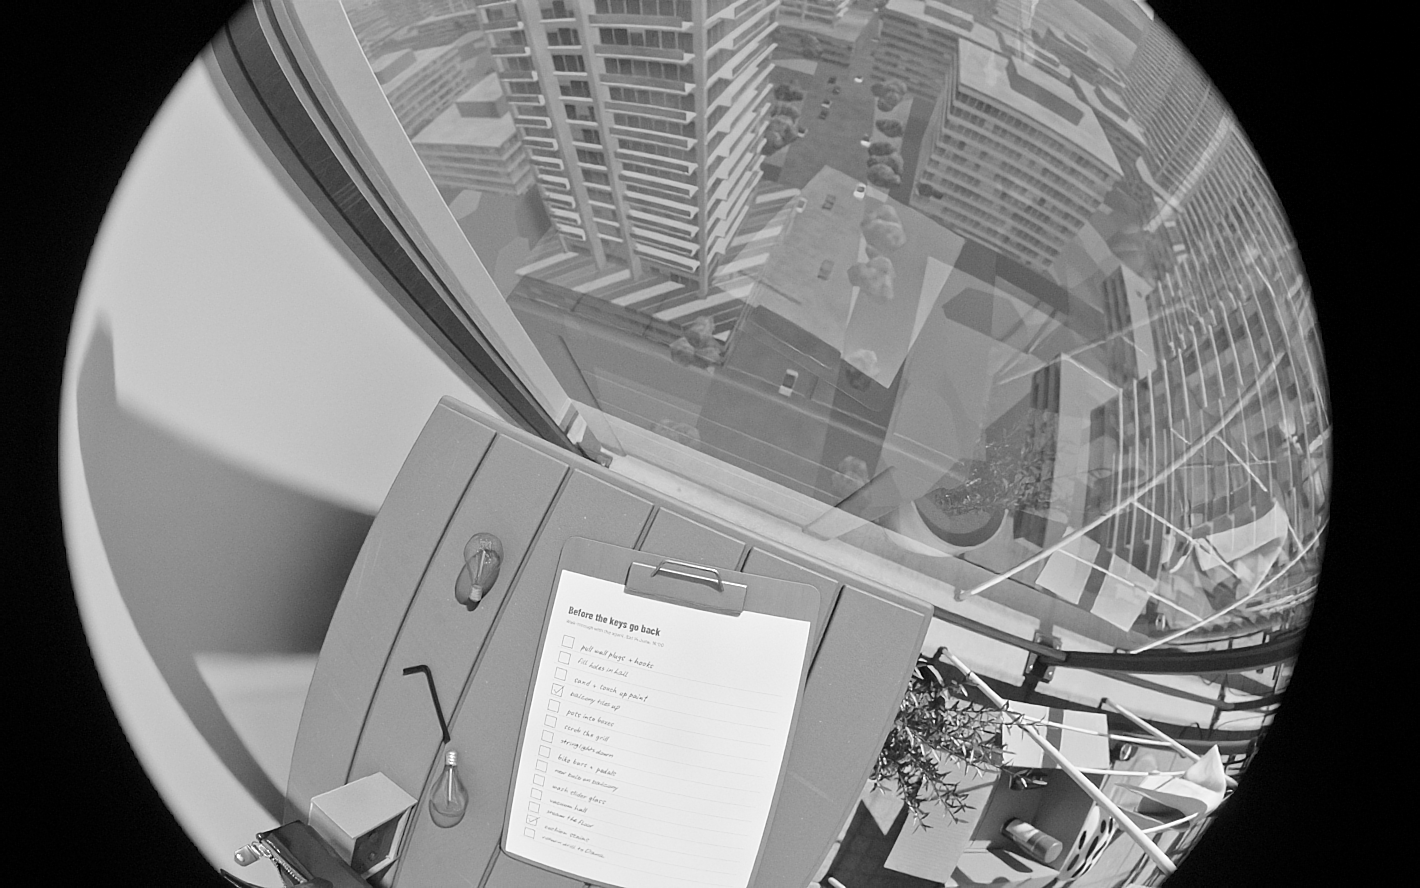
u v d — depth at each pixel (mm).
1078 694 766
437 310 375
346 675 333
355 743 311
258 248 234
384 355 432
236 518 291
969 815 559
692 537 377
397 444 504
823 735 320
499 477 398
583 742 318
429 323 385
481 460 407
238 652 301
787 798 303
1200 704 668
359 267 350
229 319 232
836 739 318
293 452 349
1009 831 632
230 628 290
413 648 345
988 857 601
